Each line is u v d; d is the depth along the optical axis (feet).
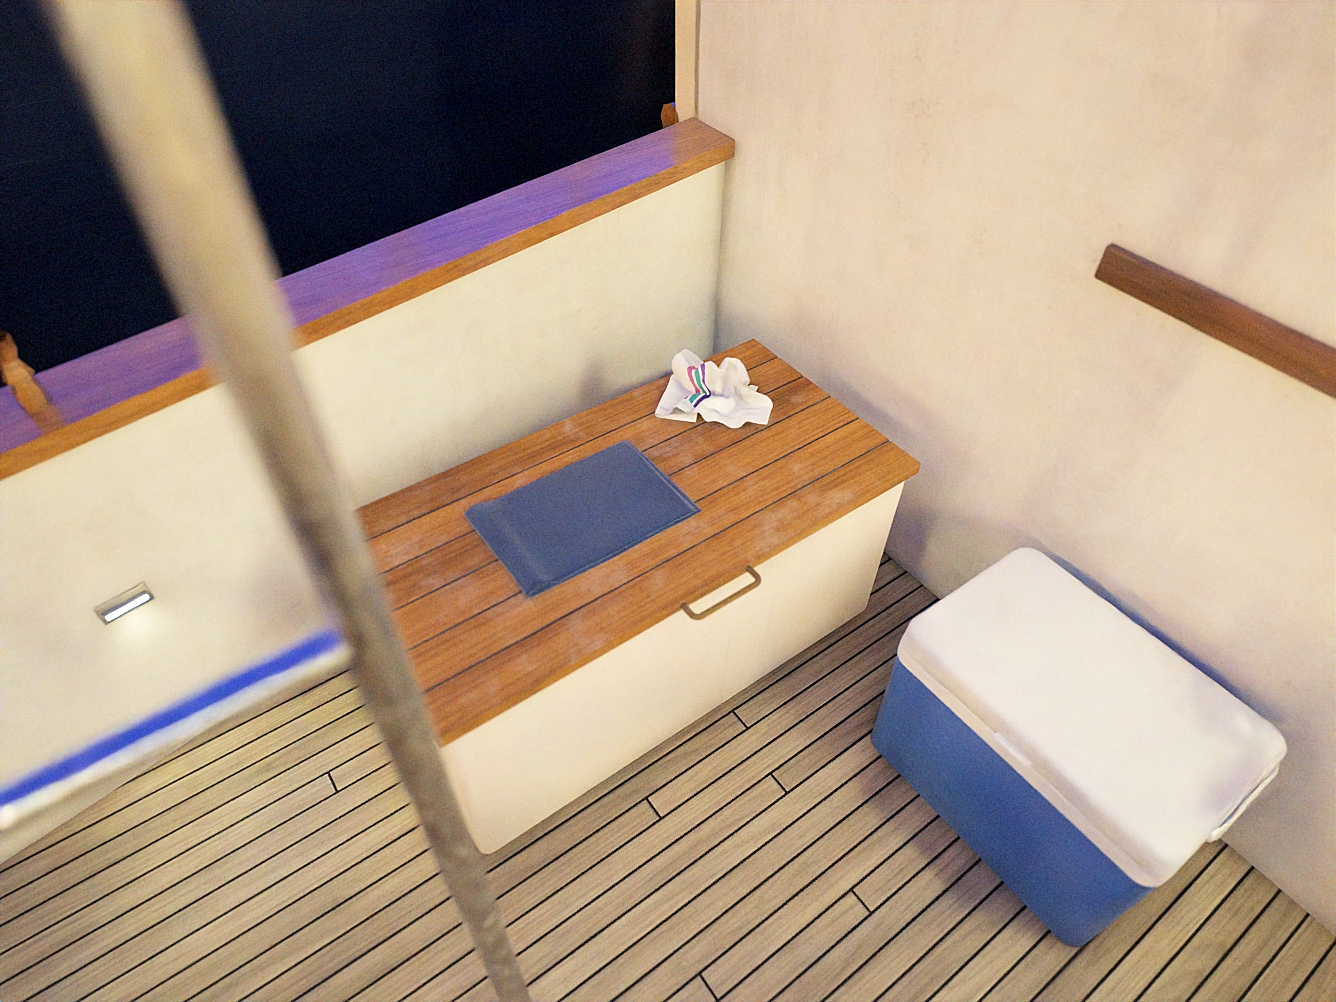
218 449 4.745
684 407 5.546
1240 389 4.134
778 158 6.111
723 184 6.742
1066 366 4.876
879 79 5.112
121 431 4.299
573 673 4.426
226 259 1.089
